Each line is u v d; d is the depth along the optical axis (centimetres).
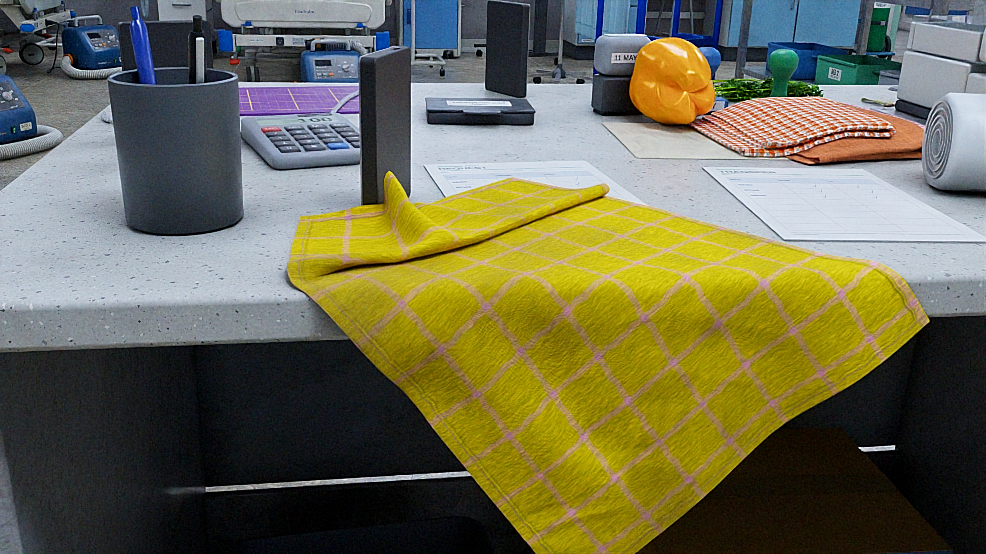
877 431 153.4
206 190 60.7
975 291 58.8
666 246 61.5
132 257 56.9
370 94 62.0
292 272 53.3
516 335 54.5
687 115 96.0
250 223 64.2
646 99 99.3
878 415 152.3
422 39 722.3
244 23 522.9
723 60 767.7
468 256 58.5
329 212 67.2
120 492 85.4
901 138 89.2
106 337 51.0
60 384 68.2
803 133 89.0
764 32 757.6
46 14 626.2
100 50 593.6
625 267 57.2
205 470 136.8
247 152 84.3
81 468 73.0
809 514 120.0
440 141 91.1
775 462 131.8
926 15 1056.0
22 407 60.0
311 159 79.1
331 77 502.3
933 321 143.8
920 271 58.6
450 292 53.3
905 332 58.2
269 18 523.6
